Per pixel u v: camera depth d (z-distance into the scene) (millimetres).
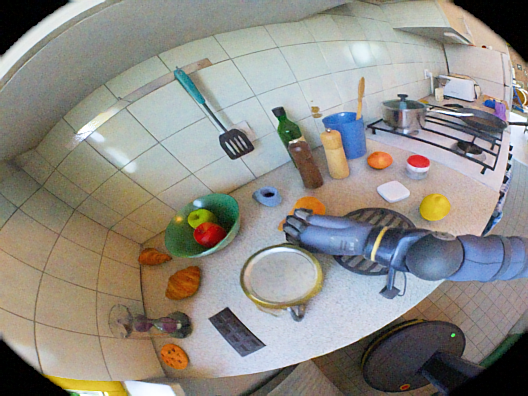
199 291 350
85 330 141
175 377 151
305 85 432
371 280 241
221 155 500
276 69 369
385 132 545
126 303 313
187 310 315
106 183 396
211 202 506
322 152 582
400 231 162
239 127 453
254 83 383
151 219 540
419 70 499
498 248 71
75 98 194
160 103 332
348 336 176
